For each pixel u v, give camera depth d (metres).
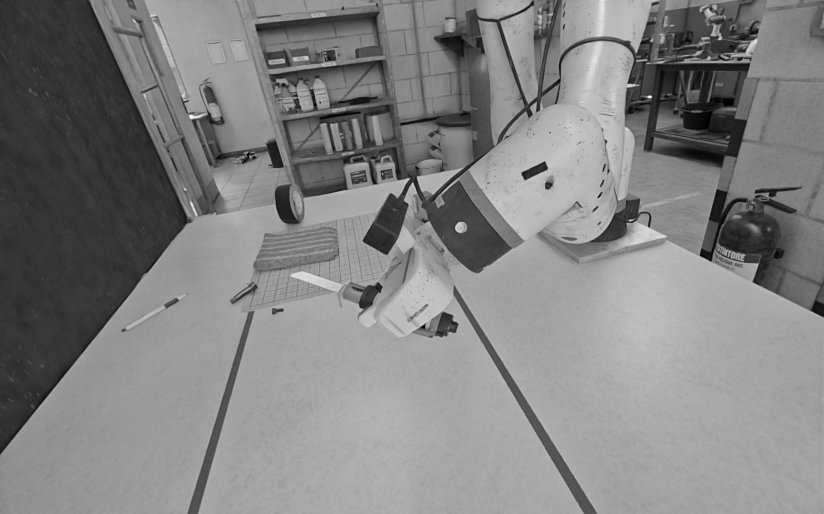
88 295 0.822
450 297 0.382
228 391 0.626
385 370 0.628
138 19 3.355
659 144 4.211
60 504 0.485
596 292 0.750
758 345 0.585
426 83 3.605
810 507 0.390
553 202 0.374
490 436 0.501
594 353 0.609
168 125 3.425
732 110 3.464
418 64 3.513
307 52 3.115
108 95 1.078
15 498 0.499
